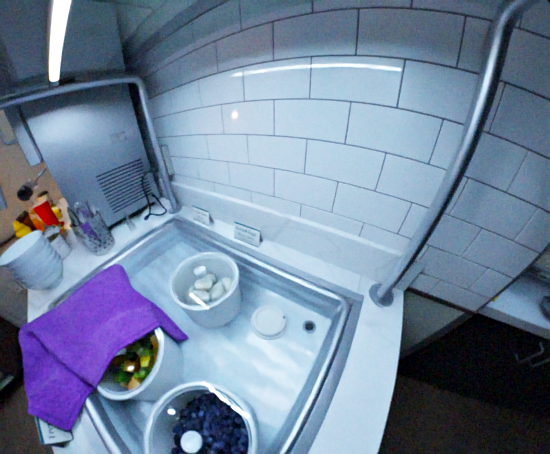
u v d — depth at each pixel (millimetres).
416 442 453
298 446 156
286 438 167
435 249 280
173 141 538
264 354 347
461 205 214
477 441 326
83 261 439
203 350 351
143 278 512
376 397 197
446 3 80
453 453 339
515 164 130
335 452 144
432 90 160
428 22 108
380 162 267
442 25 101
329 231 386
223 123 395
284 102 295
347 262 403
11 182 619
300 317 418
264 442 208
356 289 371
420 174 236
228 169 479
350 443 151
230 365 327
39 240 294
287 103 294
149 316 298
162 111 482
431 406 572
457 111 154
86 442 116
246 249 485
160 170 558
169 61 352
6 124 474
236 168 459
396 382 734
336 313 376
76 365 193
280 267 431
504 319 248
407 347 468
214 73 323
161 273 533
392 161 254
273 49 240
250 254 469
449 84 141
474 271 242
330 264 436
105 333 248
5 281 659
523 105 89
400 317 303
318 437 164
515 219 158
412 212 276
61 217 702
